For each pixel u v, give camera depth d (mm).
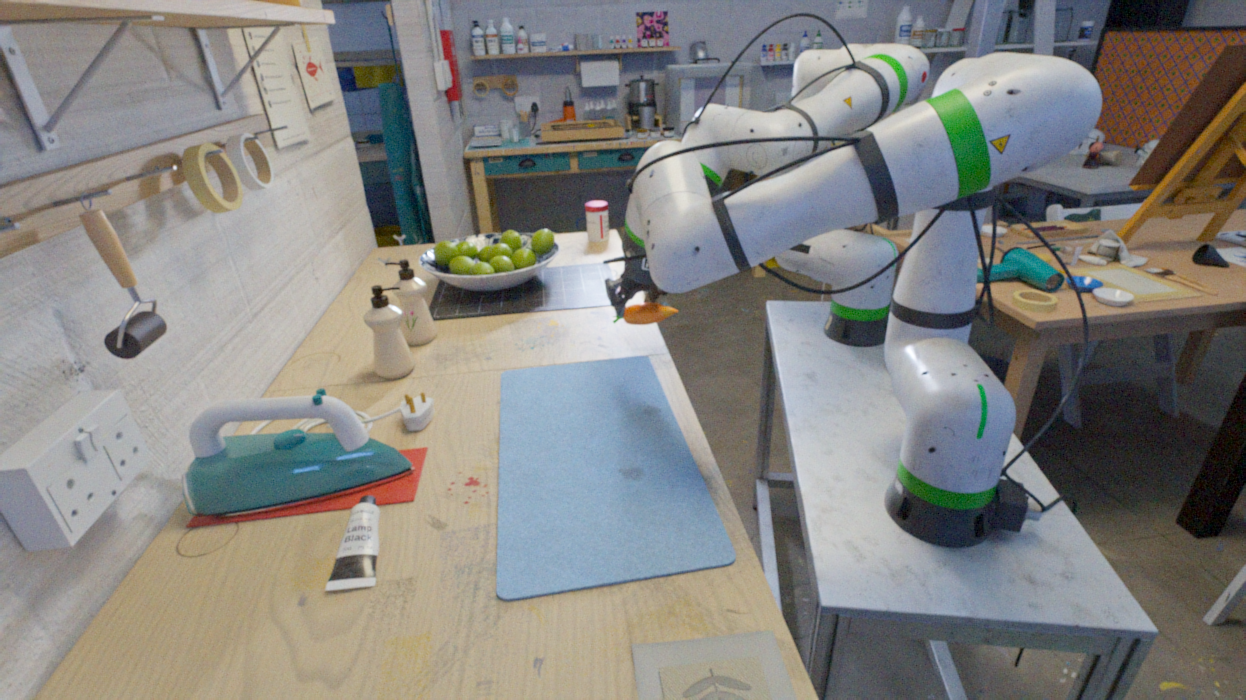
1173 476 2149
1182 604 1685
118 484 699
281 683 615
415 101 2725
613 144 3487
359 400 1098
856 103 1150
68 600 674
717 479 868
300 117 1429
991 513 920
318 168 1530
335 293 1574
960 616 812
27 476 586
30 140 679
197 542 796
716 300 3698
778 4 3885
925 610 822
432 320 1301
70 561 681
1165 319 1724
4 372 620
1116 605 817
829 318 1549
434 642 650
